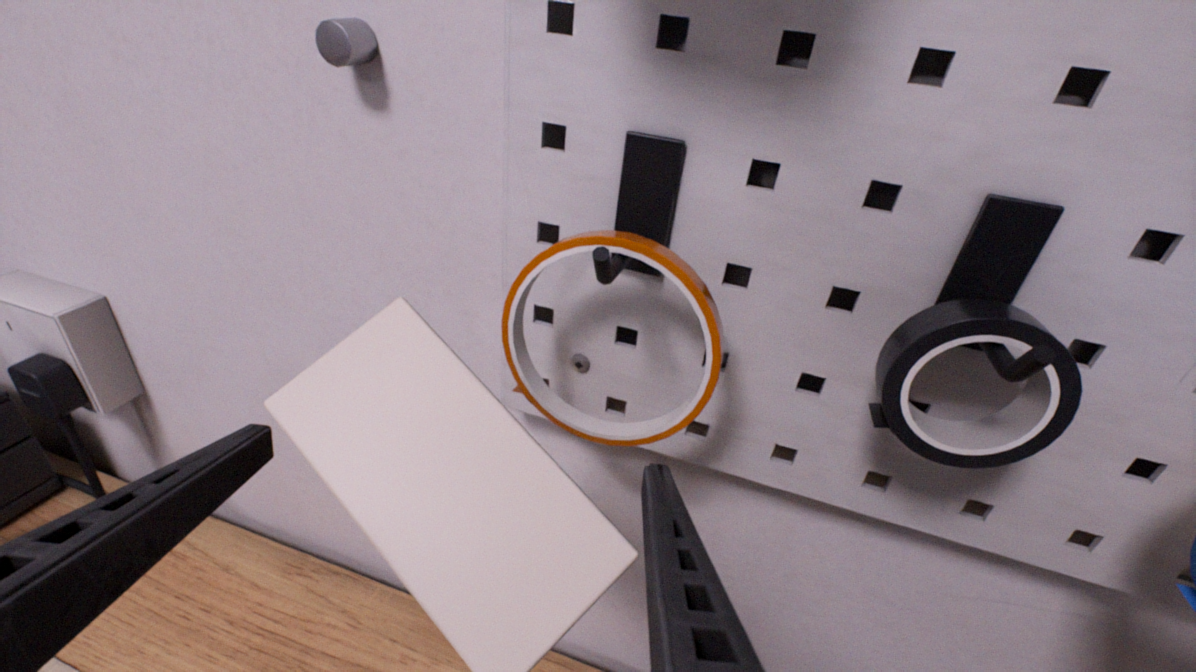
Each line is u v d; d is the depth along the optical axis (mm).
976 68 169
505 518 110
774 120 193
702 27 186
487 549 109
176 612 414
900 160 187
